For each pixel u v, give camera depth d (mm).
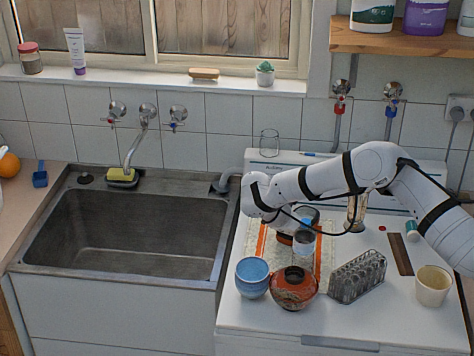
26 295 1730
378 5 1477
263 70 1786
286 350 1435
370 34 1515
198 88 1819
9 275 1708
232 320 1431
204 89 1818
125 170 1716
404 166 1165
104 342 1806
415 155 1866
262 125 1879
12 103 1963
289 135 1887
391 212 1790
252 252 1624
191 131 1929
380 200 1780
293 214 1523
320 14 1640
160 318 1707
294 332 1400
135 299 1675
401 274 1551
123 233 2070
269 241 1661
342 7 1636
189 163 2004
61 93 1914
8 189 1932
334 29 1545
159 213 2000
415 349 1373
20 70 1919
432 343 1370
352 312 1449
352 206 1649
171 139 1958
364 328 1408
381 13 1488
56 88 1906
